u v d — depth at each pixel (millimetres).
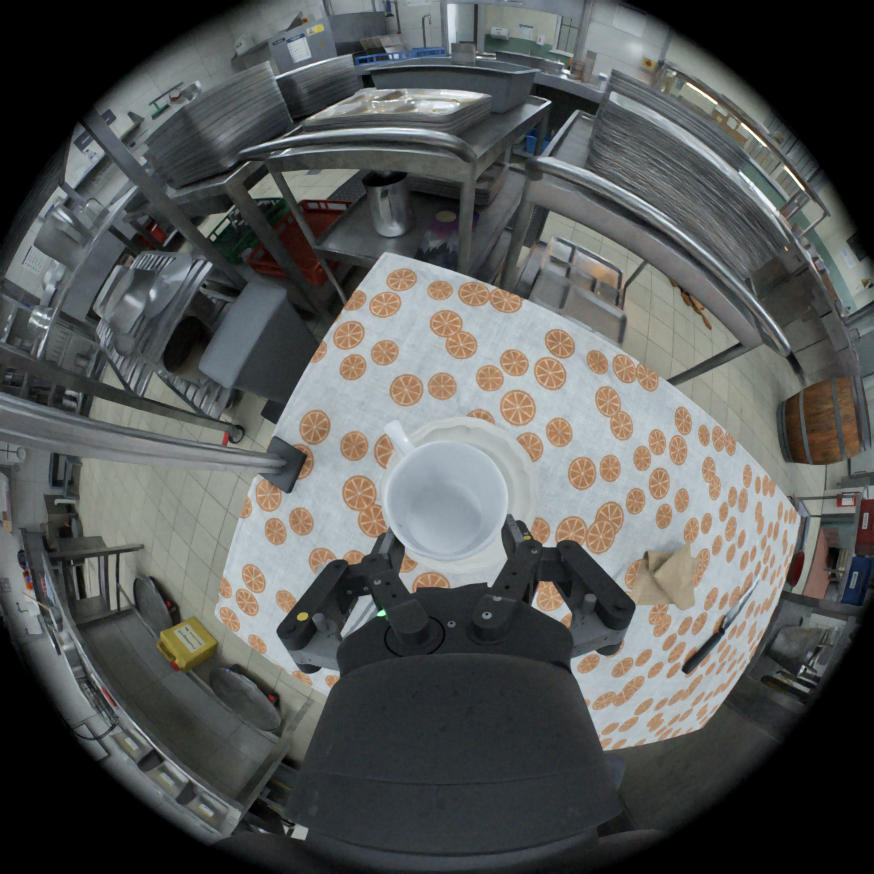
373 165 333
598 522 312
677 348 1119
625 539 305
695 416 326
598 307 774
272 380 890
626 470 321
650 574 287
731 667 208
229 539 1064
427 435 307
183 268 610
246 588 315
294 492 337
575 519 315
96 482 1169
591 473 323
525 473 296
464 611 88
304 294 883
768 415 1007
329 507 332
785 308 746
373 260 646
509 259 460
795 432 771
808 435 629
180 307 579
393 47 533
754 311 164
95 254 655
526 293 1007
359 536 324
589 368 346
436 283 377
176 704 553
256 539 328
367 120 274
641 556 298
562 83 518
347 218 711
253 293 720
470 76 255
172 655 664
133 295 550
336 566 122
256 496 338
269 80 178
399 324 368
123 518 1104
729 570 271
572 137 331
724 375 1078
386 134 218
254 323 699
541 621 76
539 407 340
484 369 352
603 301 758
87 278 691
